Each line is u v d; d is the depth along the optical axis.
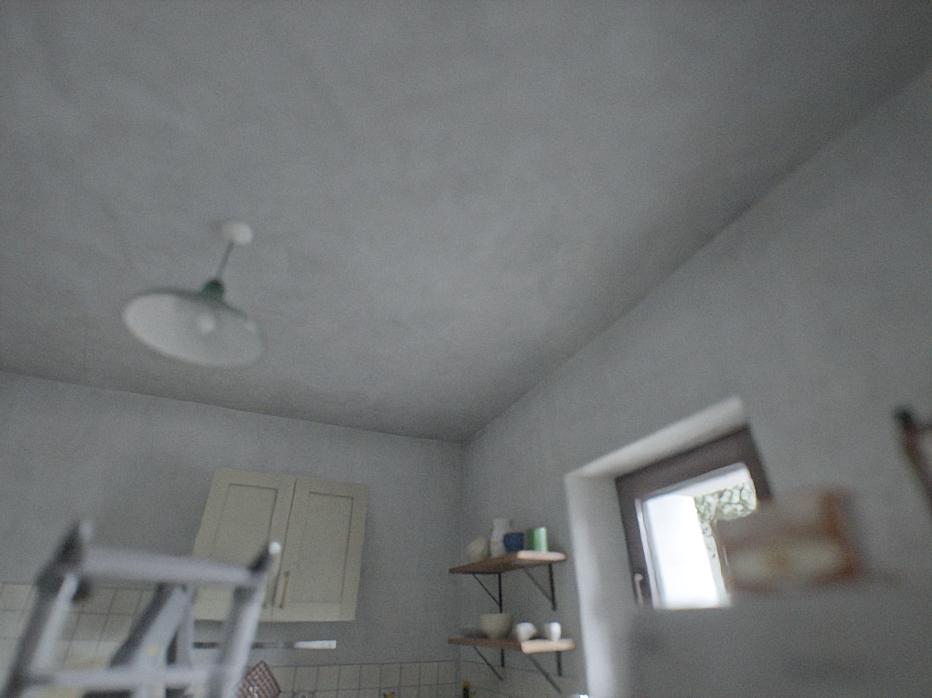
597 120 1.068
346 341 1.892
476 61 0.946
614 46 0.921
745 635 0.498
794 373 1.095
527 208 1.287
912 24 0.871
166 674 0.894
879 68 0.950
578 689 1.514
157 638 1.154
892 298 0.933
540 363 2.056
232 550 1.885
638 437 1.540
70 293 1.600
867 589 0.409
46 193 1.218
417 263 1.475
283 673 1.977
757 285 1.238
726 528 0.684
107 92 0.980
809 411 1.044
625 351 1.694
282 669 1.982
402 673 2.176
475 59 0.943
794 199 1.186
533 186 1.224
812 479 1.006
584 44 0.917
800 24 0.880
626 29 0.893
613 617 1.614
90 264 1.474
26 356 1.962
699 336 1.390
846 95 1.006
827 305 1.055
